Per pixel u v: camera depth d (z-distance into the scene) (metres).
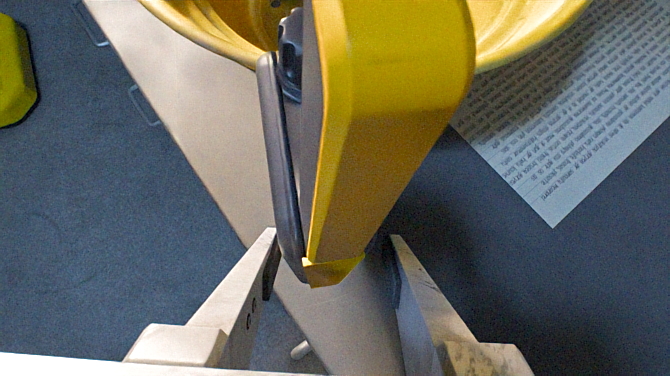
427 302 0.100
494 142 0.343
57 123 1.254
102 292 1.083
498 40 0.273
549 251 0.312
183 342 0.073
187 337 0.074
